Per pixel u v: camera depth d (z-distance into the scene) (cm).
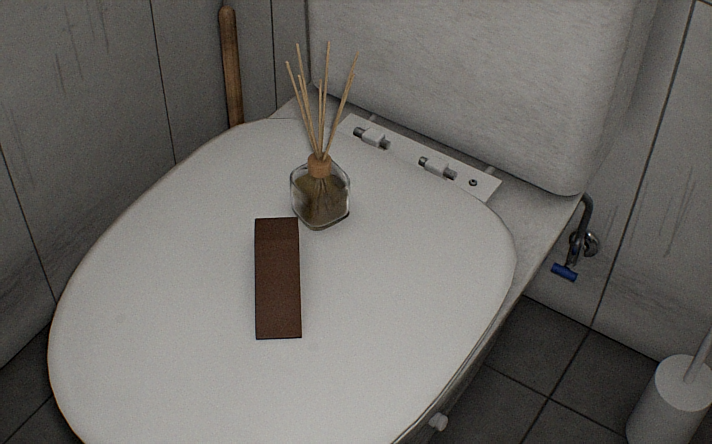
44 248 121.3
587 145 87.0
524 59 83.5
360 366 72.4
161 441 67.2
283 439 67.6
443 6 85.2
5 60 99.7
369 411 69.7
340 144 91.5
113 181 129.2
